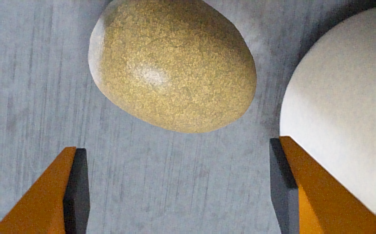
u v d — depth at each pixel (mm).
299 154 201
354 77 332
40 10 335
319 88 341
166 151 365
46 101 346
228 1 352
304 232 180
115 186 364
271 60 364
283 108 355
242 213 382
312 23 364
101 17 320
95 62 317
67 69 345
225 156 372
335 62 341
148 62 302
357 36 343
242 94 316
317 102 340
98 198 364
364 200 323
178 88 305
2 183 352
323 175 186
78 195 193
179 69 303
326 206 169
